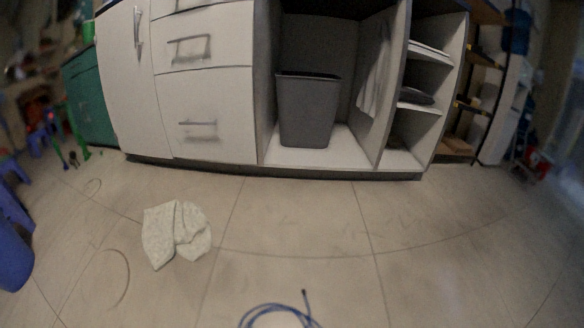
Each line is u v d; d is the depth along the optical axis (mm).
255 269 413
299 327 273
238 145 645
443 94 579
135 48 401
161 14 385
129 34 399
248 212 603
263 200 663
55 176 447
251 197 672
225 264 412
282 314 302
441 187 737
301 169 776
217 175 772
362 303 322
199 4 387
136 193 579
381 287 358
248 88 537
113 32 377
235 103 562
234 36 451
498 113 743
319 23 854
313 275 408
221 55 480
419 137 770
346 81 1025
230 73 511
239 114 582
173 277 332
